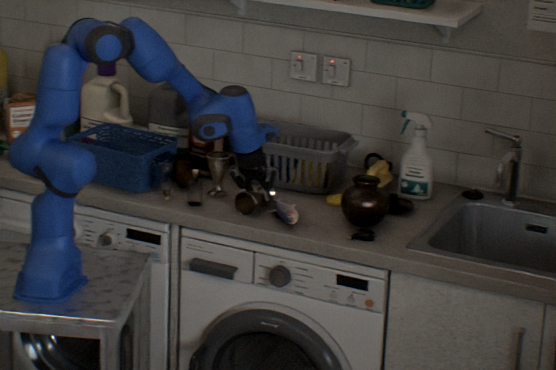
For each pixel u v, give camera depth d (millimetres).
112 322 3387
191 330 3858
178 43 4327
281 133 4107
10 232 4059
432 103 3998
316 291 3638
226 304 3783
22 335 4092
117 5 4391
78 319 3398
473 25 3893
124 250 3883
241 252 3711
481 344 3469
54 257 3516
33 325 3423
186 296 3836
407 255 3509
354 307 3601
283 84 4199
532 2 3798
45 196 3488
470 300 3452
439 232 3689
